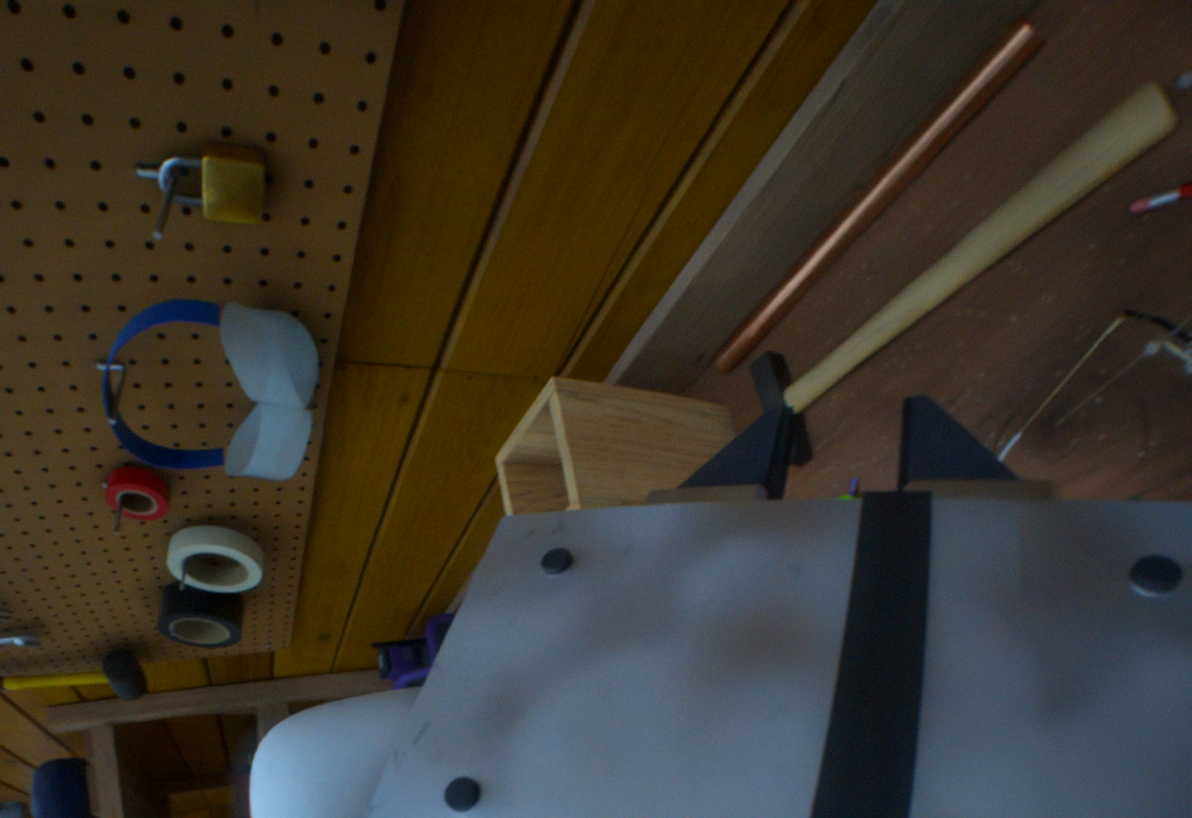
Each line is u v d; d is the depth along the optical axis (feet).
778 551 0.307
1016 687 0.226
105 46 0.722
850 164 1.112
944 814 0.222
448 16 0.825
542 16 0.842
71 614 2.534
